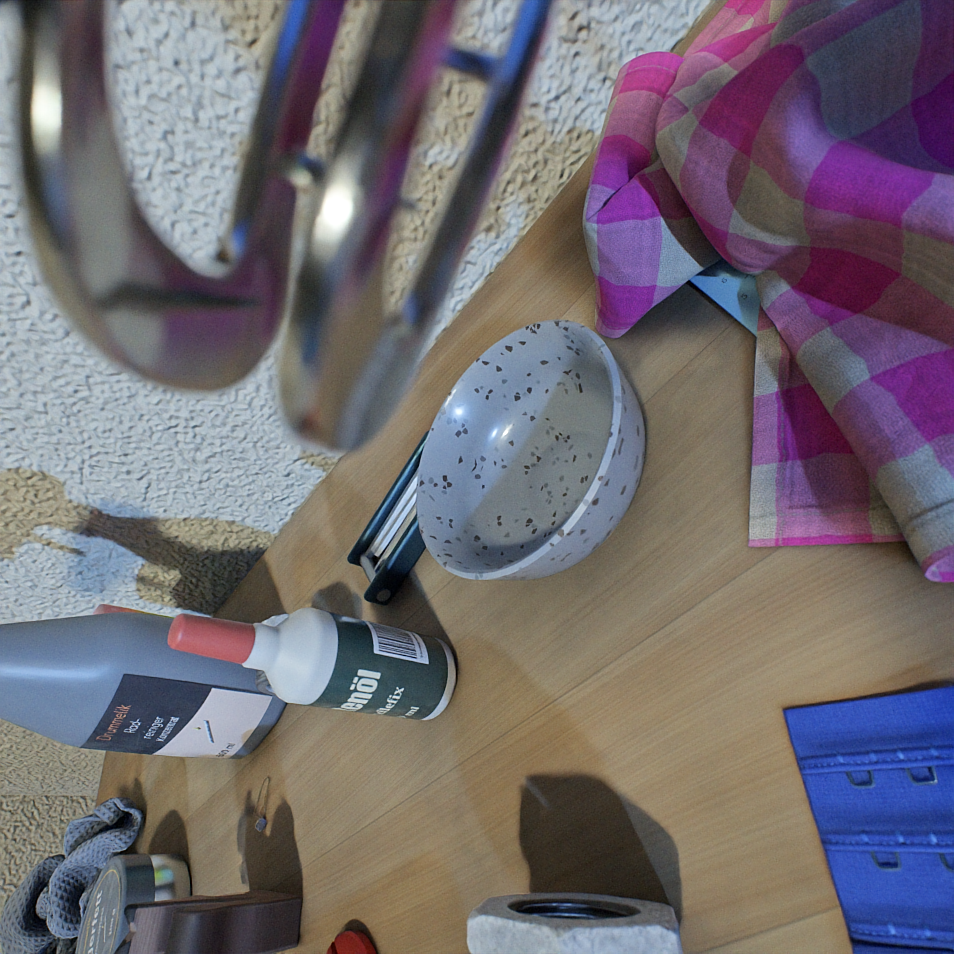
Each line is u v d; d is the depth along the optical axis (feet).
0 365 1.108
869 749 0.438
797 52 0.454
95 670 0.950
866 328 0.512
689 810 0.530
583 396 0.750
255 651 0.661
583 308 0.877
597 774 0.611
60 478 1.320
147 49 0.838
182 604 1.736
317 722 1.057
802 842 0.459
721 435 0.632
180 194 0.977
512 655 0.756
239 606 1.531
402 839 0.795
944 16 0.428
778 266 0.598
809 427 0.554
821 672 0.488
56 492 1.345
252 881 1.046
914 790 0.416
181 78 0.870
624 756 0.595
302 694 0.678
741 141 0.511
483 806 0.710
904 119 0.473
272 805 1.080
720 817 0.509
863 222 0.450
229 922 0.815
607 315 0.772
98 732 1.000
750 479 0.591
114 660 0.962
